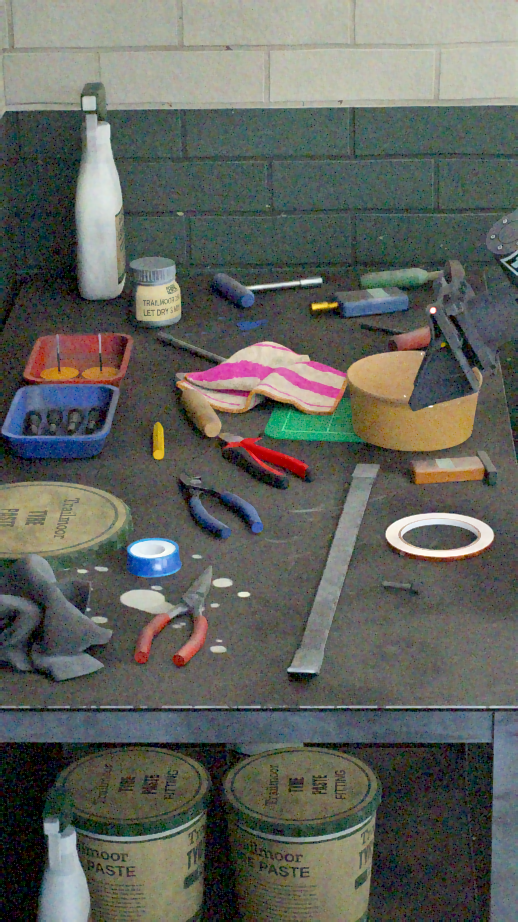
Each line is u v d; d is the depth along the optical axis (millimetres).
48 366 2780
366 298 2942
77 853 2874
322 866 2842
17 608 2037
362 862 2884
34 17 3036
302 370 2669
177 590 2194
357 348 2830
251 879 2879
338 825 2819
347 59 3041
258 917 2897
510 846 2034
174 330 2908
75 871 2750
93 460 2506
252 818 2828
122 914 2882
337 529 2295
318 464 2482
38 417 2588
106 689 2010
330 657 2058
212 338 2876
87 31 3041
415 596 2171
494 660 2046
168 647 2083
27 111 3084
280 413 2620
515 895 2053
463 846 3114
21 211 3136
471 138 3075
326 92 3059
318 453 2512
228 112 3074
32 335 2901
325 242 3136
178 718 2003
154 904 2879
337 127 3076
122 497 2408
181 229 3137
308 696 1990
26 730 2014
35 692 2007
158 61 3052
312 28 3028
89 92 2932
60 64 3058
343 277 3099
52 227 3143
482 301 2348
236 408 2629
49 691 2008
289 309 2977
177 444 2545
